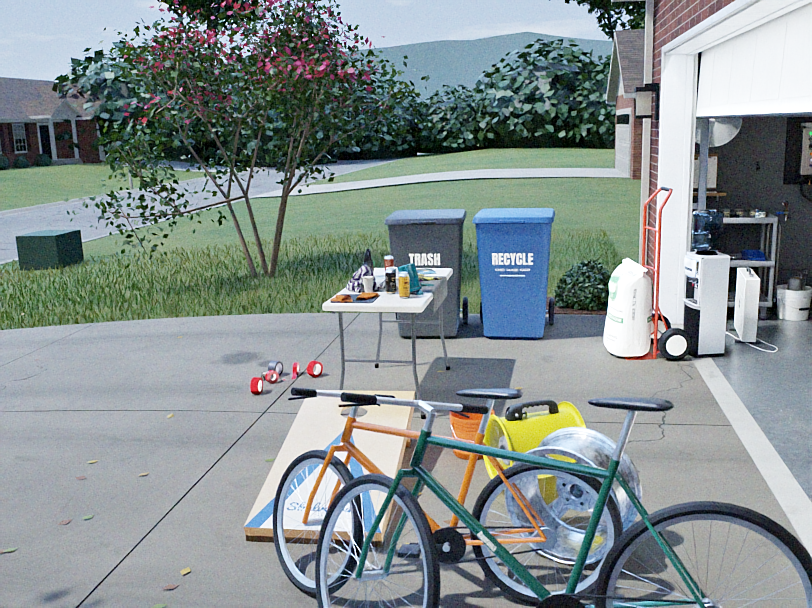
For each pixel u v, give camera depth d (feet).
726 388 17.024
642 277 18.609
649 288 18.925
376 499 11.632
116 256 48.211
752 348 19.898
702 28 15.608
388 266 18.271
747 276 20.189
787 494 12.114
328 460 9.730
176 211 31.739
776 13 12.736
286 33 29.043
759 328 21.761
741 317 20.426
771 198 23.215
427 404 8.185
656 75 22.756
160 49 31.002
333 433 13.378
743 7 12.560
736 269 23.680
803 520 11.301
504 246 20.717
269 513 11.456
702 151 21.604
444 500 8.077
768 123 22.750
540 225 20.371
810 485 12.372
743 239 23.621
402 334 21.830
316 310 25.540
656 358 19.288
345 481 9.620
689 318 19.308
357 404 7.918
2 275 43.369
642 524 7.598
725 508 7.388
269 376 18.331
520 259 20.731
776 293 22.859
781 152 22.872
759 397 16.393
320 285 30.535
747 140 22.957
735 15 13.212
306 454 10.252
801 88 12.403
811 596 7.278
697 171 23.360
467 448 7.979
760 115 14.762
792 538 7.263
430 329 21.679
